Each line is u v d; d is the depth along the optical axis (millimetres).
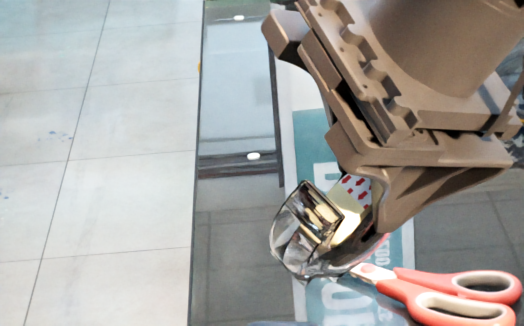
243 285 965
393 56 548
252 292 955
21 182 3714
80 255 3281
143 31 4863
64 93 4337
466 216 1037
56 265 3243
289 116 1255
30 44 4830
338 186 637
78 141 3954
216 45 1460
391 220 636
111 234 3373
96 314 3010
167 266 3192
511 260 967
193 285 972
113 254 3272
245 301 944
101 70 4512
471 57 540
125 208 3506
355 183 636
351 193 635
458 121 556
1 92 4393
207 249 1021
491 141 599
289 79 1345
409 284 905
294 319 916
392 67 545
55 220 3474
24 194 3639
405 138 548
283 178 1129
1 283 3181
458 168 589
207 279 978
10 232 3430
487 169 604
